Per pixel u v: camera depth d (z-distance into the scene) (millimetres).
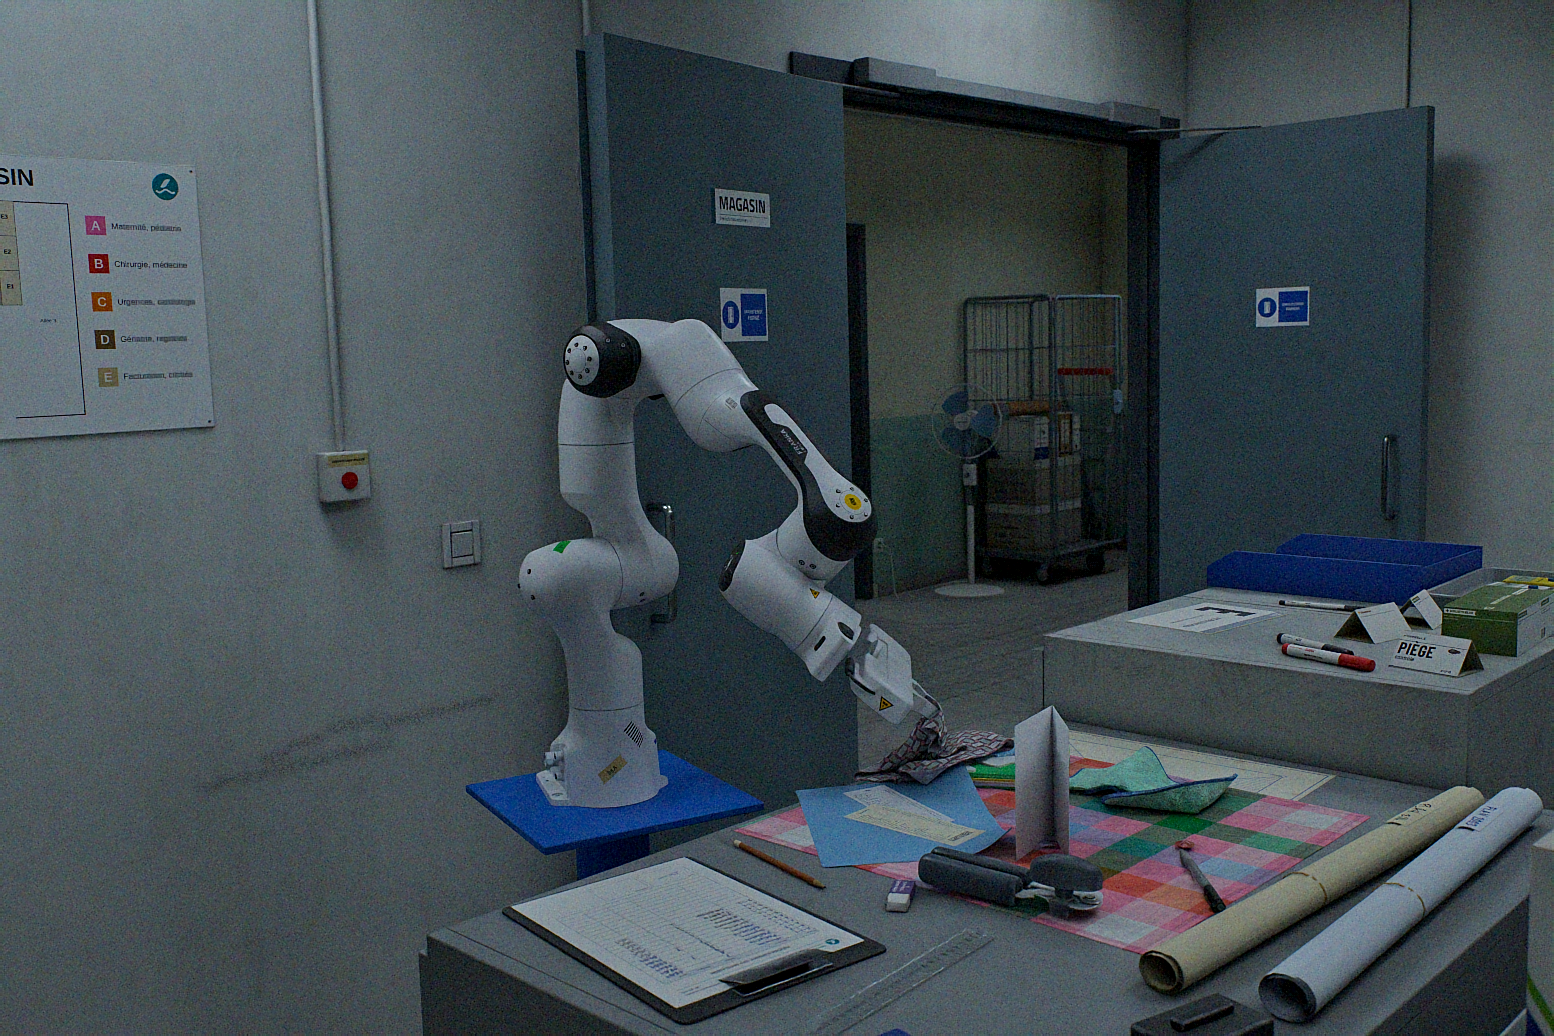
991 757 1866
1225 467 4396
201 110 2356
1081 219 9613
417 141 2641
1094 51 4193
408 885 2721
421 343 2672
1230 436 4374
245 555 2454
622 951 1343
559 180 2872
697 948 1345
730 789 2185
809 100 3211
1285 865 1519
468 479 2762
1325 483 4185
